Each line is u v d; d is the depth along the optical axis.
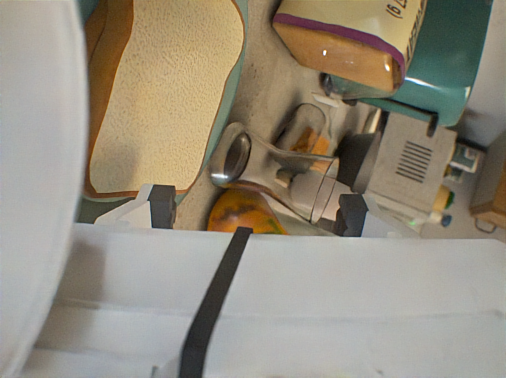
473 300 0.108
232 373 0.075
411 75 0.436
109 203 0.213
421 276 0.118
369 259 0.125
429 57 0.421
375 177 1.375
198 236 0.131
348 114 0.773
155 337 0.097
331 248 0.129
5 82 0.053
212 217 0.354
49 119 0.052
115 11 0.149
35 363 0.071
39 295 0.057
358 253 0.127
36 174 0.056
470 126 1.537
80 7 0.157
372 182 1.376
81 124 0.052
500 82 1.038
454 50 0.411
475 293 0.111
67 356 0.073
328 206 0.496
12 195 0.058
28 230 0.057
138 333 0.097
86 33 0.155
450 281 0.116
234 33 0.225
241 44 0.237
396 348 0.096
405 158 1.348
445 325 0.103
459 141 1.816
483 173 1.578
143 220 0.165
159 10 0.161
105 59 0.150
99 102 0.152
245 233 0.132
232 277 0.102
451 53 0.412
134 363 0.084
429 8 0.424
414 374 0.086
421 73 0.429
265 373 0.075
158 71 0.176
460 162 1.332
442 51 0.415
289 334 0.101
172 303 0.105
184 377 0.073
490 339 0.097
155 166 0.201
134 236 0.128
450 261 0.124
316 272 0.119
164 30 0.169
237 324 0.103
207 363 0.076
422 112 0.487
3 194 0.058
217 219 0.351
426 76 0.428
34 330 0.055
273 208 0.493
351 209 0.169
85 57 0.153
